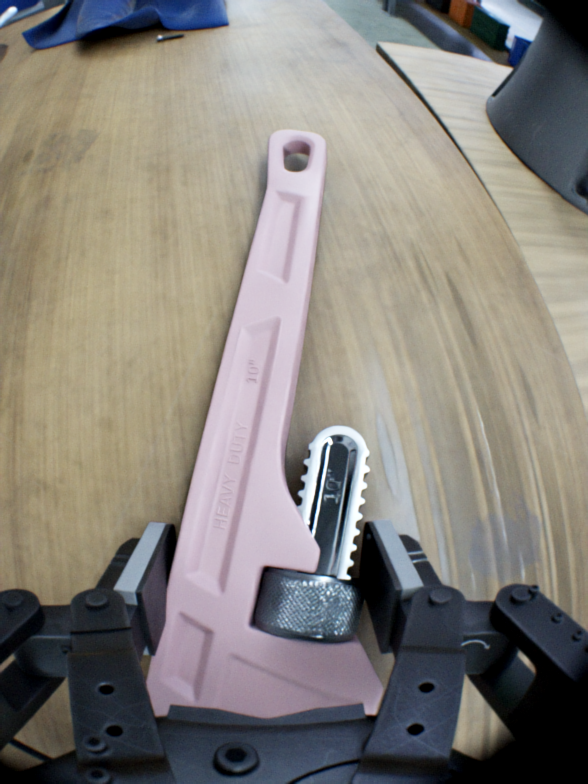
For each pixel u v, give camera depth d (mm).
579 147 261
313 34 272
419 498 129
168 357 155
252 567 104
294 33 273
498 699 53
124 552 106
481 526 122
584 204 292
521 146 319
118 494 135
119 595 80
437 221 177
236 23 288
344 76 236
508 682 57
